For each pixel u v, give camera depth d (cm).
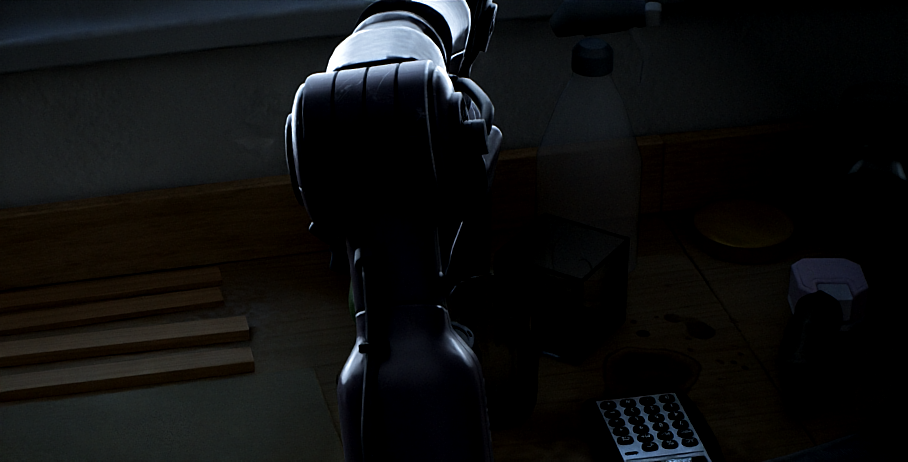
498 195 180.0
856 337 166.7
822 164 184.0
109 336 168.3
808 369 155.1
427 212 89.3
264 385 161.2
